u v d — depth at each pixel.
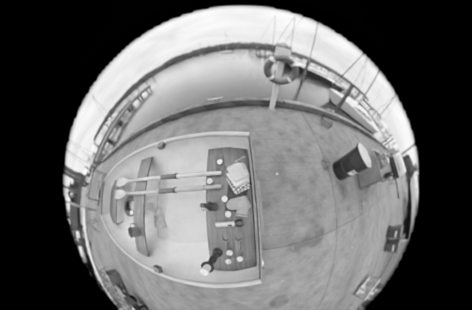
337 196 1.266
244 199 0.666
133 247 0.568
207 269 0.343
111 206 0.686
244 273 0.511
